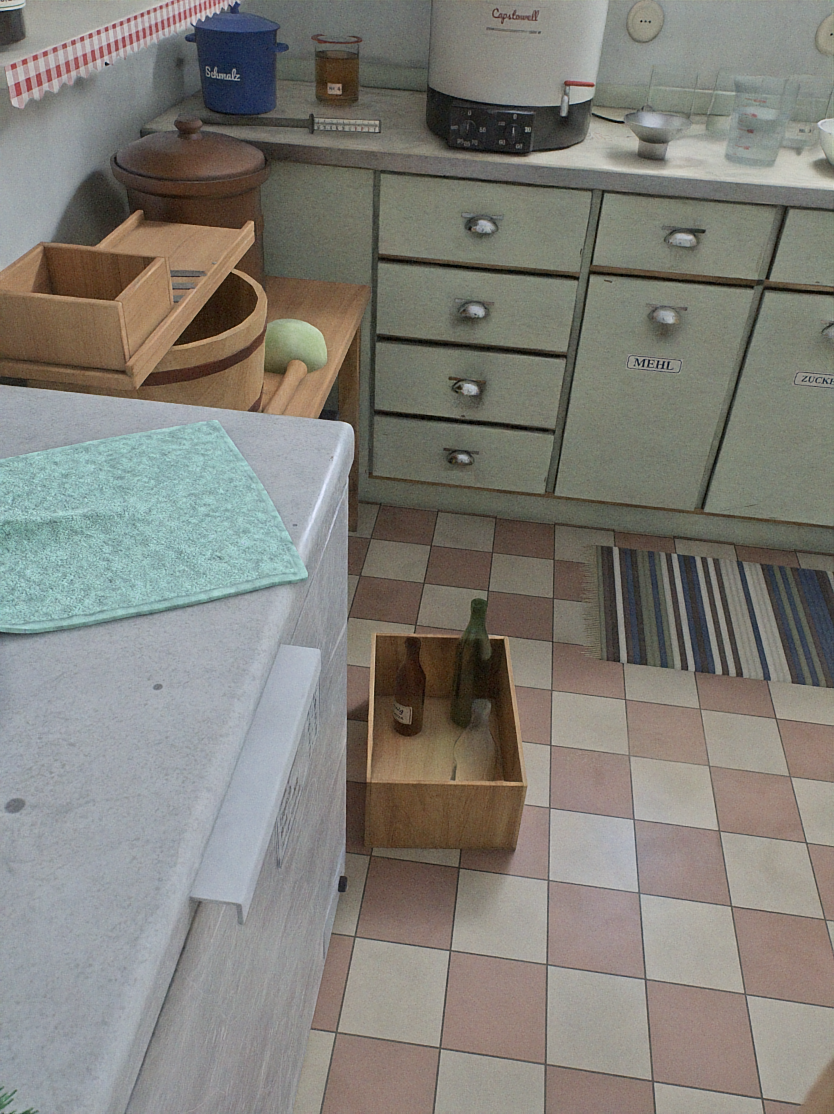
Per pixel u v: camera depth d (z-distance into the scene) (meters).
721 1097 1.327
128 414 1.048
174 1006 0.614
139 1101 0.563
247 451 0.999
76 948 0.552
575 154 1.913
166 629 0.772
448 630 2.075
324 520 0.935
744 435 2.164
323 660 1.057
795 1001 1.444
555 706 1.908
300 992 1.183
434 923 1.514
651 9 2.149
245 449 1.002
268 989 0.953
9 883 0.583
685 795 1.746
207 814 0.636
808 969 1.486
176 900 0.585
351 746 1.797
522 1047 1.366
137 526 0.874
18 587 0.798
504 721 1.765
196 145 1.639
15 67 0.954
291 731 0.717
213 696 0.716
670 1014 1.417
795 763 1.822
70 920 0.565
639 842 1.658
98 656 0.743
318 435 1.033
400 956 1.466
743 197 1.838
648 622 2.123
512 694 1.690
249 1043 0.886
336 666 1.163
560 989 1.438
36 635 0.759
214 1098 0.765
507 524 2.411
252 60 1.958
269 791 0.671
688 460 2.219
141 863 0.598
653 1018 1.410
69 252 1.259
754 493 2.250
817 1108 0.160
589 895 1.569
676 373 2.094
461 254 1.996
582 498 2.340
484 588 2.199
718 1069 1.357
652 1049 1.374
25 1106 0.484
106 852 0.603
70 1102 0.486
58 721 0.688
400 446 2.293
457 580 2.217
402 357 2.153
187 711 0.702
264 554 0.852
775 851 1.658
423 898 1.548
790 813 1.726
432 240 1.987
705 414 2.145
